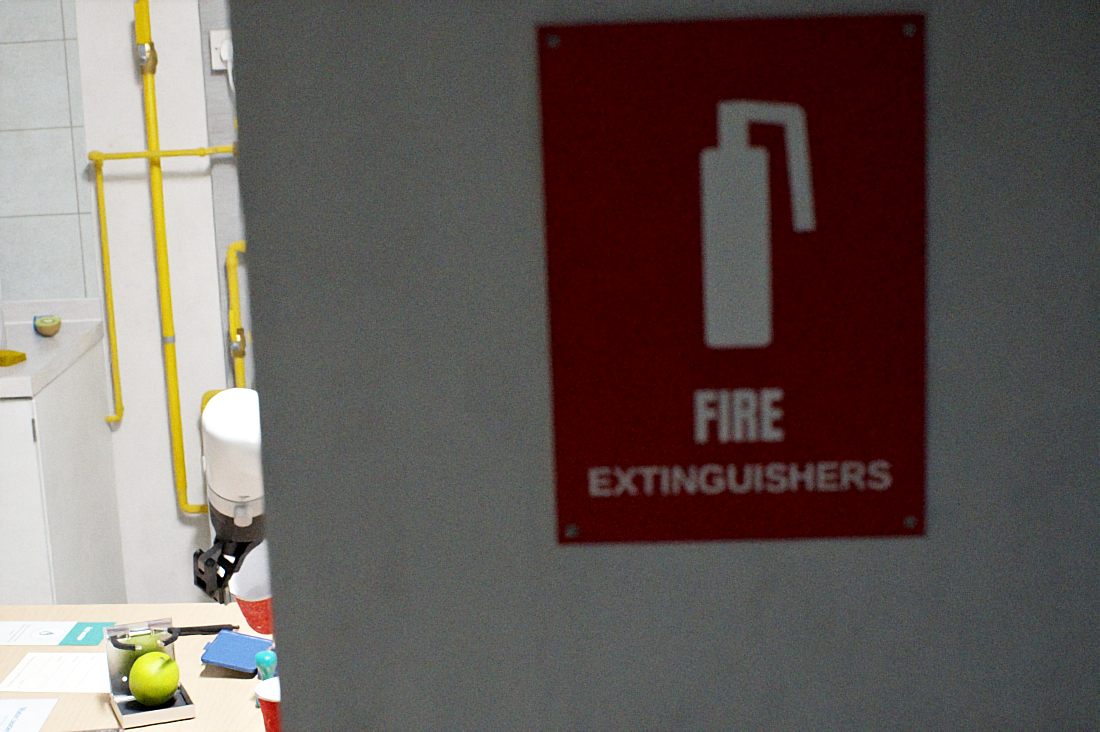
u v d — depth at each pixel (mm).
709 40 1052
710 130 1063
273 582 1150
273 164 1091
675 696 1147
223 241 4718
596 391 1103
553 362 1102
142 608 3096
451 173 1084
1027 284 1072
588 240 1083
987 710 1133
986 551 1110
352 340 1112
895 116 1053
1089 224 1061
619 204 1077
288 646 1159
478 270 1096
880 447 1097
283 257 1103
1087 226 1061
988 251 1069
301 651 1159
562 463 1115
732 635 1135
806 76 1052
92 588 4674
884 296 1077
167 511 4916
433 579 1142
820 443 1100
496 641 1148
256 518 2188
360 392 1118
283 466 1133
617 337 1095
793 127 1059
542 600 1139
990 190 1061
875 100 1052
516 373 1108
